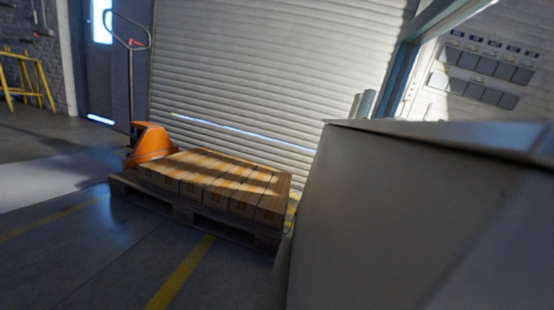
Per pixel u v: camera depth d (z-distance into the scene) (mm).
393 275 141
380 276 157
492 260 88
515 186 77
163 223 843
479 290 95
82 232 653
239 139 1703
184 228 853
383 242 170
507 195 79
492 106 1258
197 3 1430
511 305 94
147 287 538
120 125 2019
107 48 2020
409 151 170
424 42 601
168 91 1707
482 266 90
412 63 652
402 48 644
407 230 142
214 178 1009
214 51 1524
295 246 680
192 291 570
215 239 842
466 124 96
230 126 1690
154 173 910
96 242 632
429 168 137
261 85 1537
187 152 1313
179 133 1810
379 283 155
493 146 78
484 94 1228
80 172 1028
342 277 230
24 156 1021
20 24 1883
